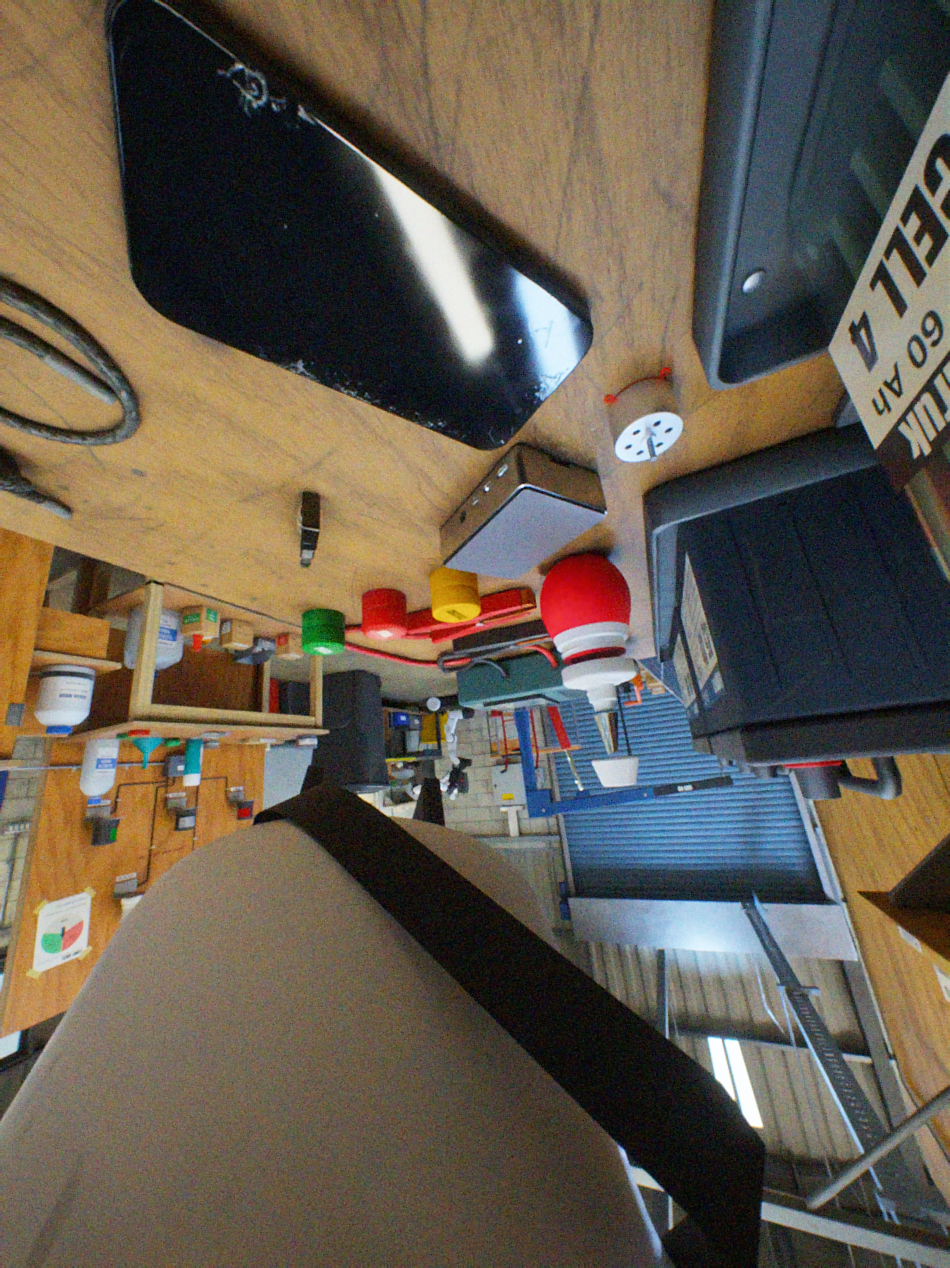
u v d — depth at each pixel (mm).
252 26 91
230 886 56
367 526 276
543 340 155
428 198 114
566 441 220
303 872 58
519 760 6960
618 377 185
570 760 3145
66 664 1323
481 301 140
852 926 1122
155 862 1791
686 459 244
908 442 98
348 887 56
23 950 1393
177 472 213
